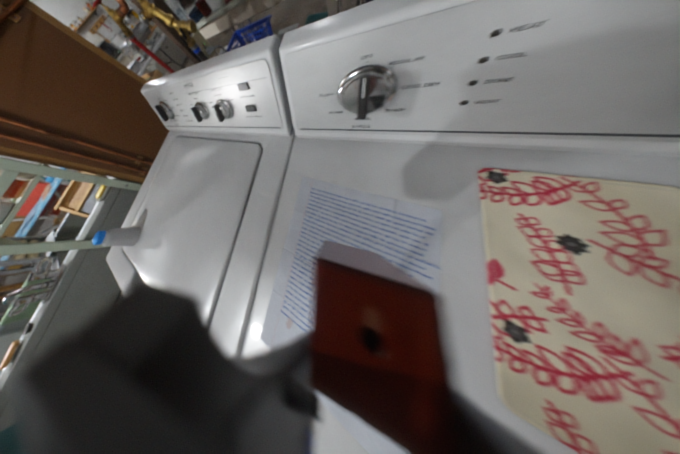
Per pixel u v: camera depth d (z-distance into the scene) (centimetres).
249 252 33.5
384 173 27.4
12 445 99.2
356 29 21.5
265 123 40.3
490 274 18.4
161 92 56.5
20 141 69.9
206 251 38.5
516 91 17.9
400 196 25.2
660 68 13.4
